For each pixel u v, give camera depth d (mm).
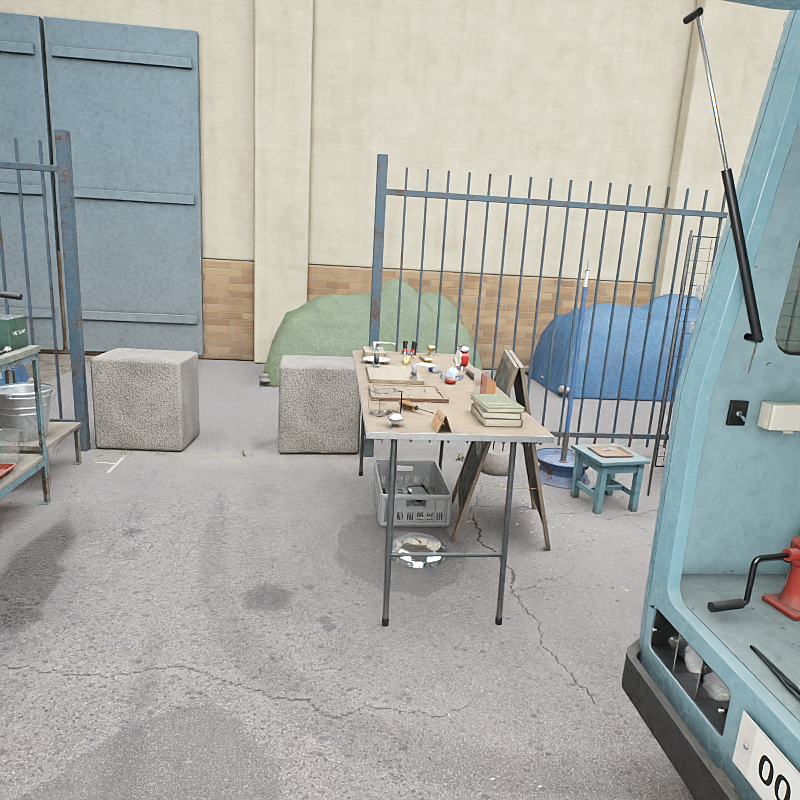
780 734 1042
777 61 1166
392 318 5855
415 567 2586
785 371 1410
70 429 3368
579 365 5907
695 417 1306
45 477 2949
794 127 1136
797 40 1117
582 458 3363
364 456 3923
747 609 1376
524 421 2165
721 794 1122
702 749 1214
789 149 1148
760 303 1351
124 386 3684
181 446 3794
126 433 3754
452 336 5927
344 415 3872
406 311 5871
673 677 1371
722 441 1441
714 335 1262
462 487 3058
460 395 2508
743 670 1165
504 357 2995
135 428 3748
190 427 3938
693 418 1309
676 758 1267
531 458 2860
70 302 3513
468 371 2921
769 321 1367
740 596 1429
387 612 2157
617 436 4092
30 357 2764
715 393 1409
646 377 5991
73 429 3403
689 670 1381
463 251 3697
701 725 1262
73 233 3438
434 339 5895
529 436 1992
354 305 5916
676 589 1400
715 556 1516
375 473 3277
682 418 1350
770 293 1345
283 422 3822
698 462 1332
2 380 4601
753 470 1468
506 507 2140
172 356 3815
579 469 3410
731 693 1170
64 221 3407
